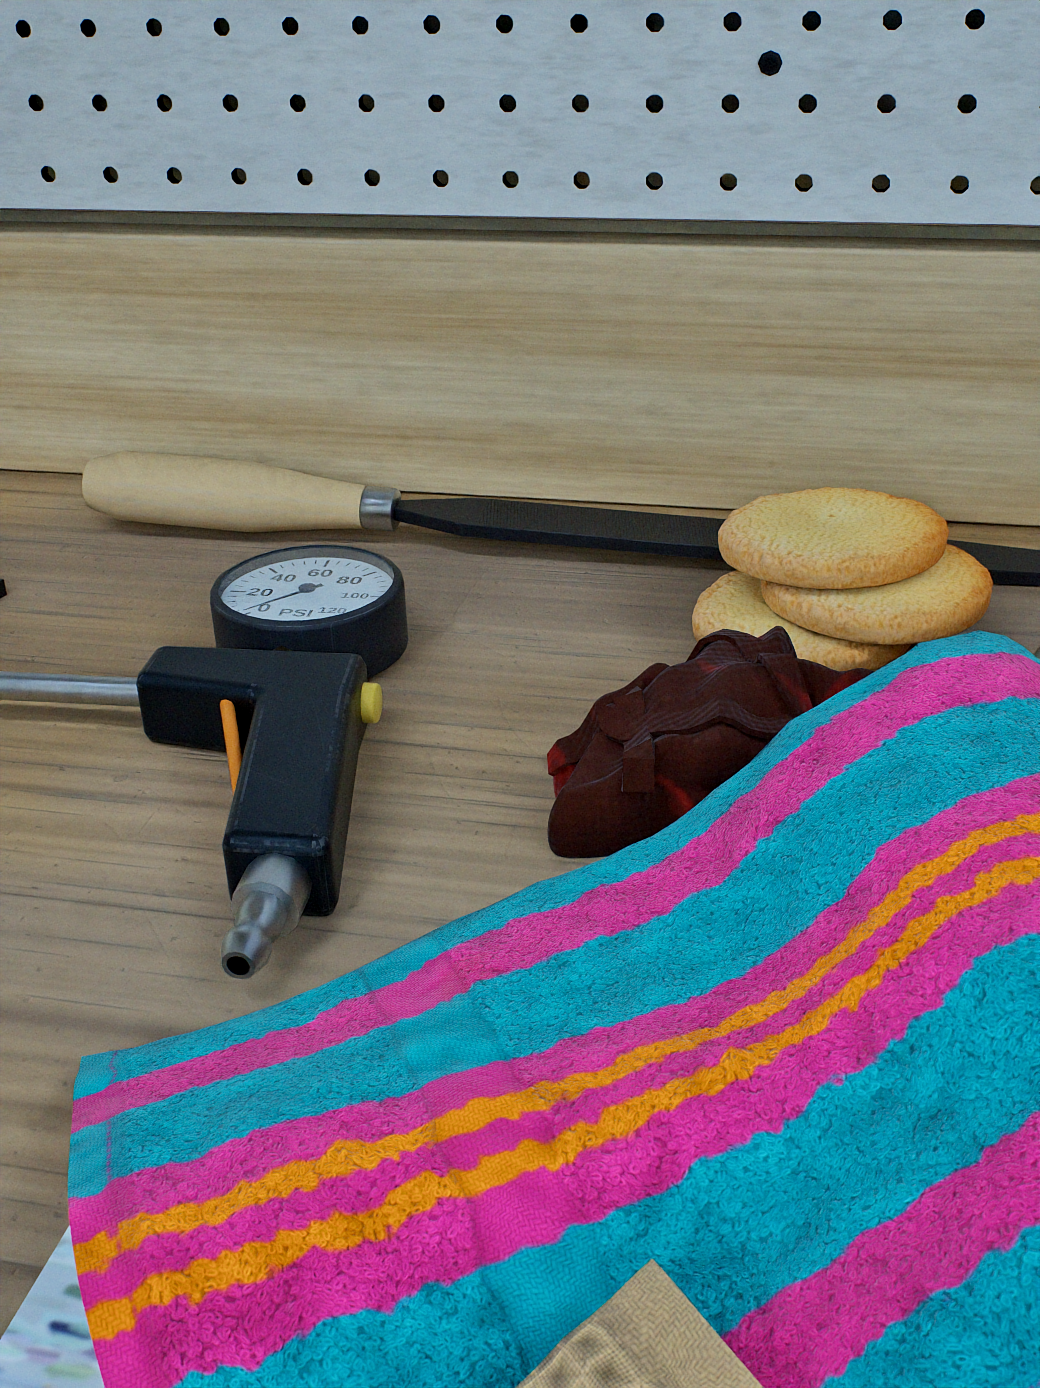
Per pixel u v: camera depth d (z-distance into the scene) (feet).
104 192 2.012
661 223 1.954
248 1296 0.886
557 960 1.099
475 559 1.947
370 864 1.408
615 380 1.990
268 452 2.148
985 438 1.920
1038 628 1.739
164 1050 1.131
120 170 1.993
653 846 1.197
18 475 2.244
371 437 2.103
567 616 1.806
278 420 2.122
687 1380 0.791
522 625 1.791
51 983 1.284
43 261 2.089
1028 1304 0.762
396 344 2.033
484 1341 0.882
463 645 1.756
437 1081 0.991
